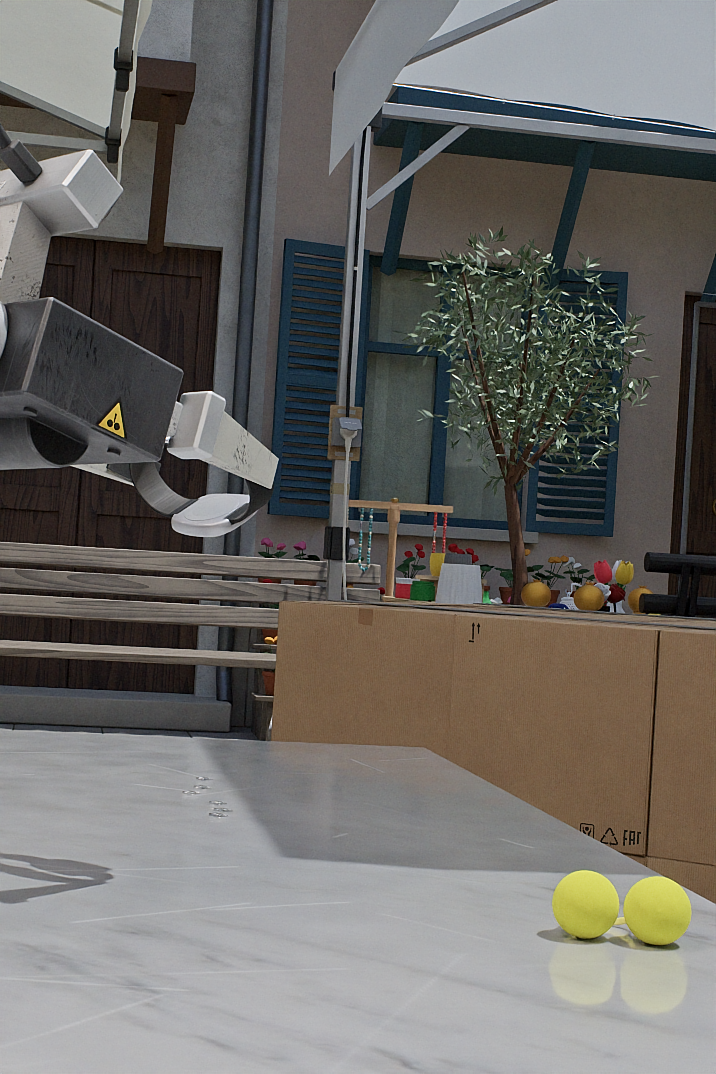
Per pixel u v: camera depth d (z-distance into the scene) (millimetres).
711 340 8603
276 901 766
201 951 660
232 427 750
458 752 1994
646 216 8418
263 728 7364
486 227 8266
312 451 8030
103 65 3965
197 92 8011
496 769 1968
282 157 8084
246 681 8009
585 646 1920
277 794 1119
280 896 778
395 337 8391
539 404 6596
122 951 653
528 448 6656
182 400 740
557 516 8306
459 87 3908
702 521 8589
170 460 8097
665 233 8435
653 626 2013
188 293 8117
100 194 705
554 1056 545
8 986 591
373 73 3323
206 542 8006
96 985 599
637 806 1881
